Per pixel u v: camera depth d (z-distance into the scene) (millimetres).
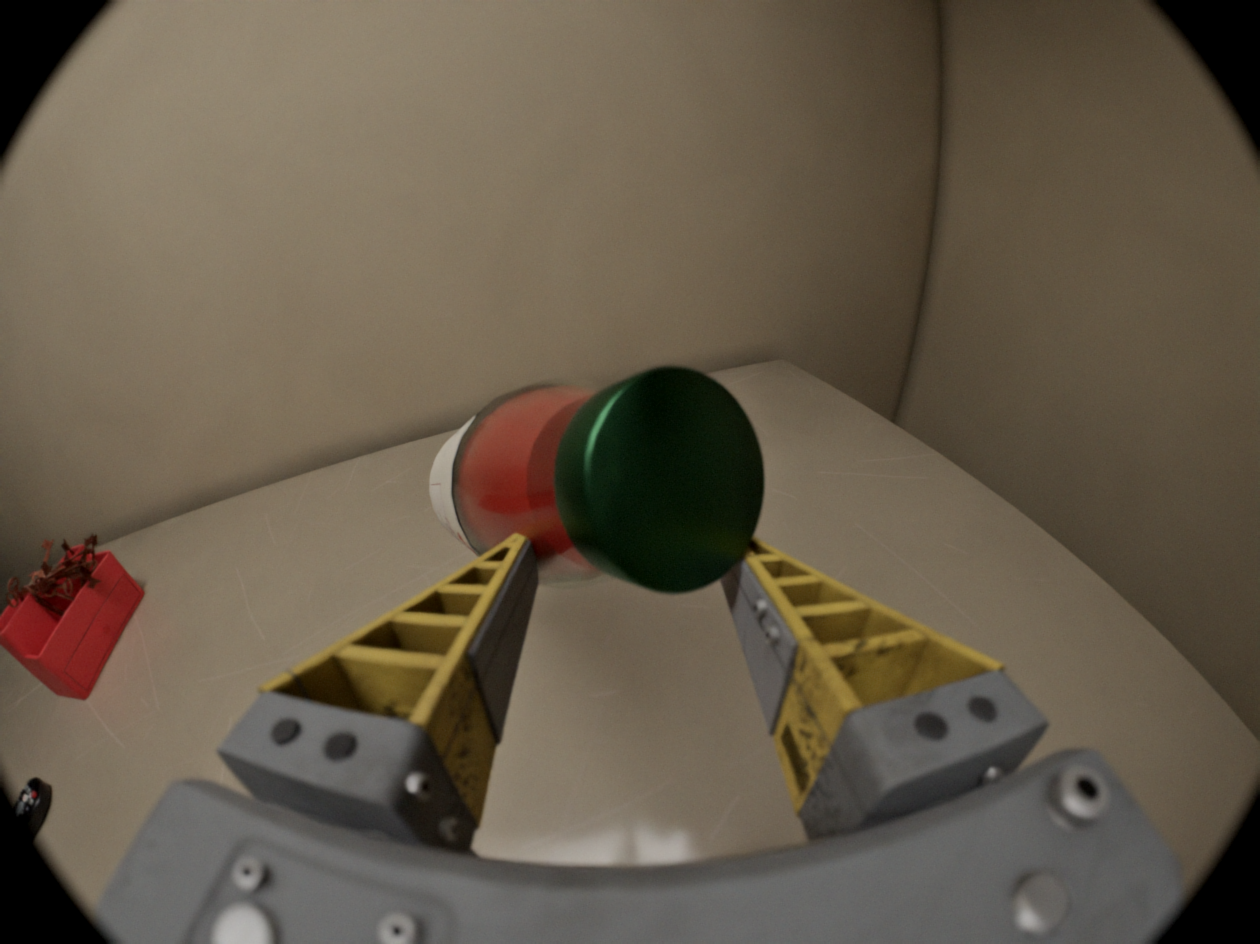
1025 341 675
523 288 612
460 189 495
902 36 497
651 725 274
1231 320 226
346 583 396
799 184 653
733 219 658
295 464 609
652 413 80
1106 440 536
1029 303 636
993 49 419
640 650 328
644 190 585
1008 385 750
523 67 420
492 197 519
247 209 379
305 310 496
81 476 396
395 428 654
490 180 503
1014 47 376
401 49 346
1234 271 193
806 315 824
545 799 230
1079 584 300
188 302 398
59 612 222
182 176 300
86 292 285
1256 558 218
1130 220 354
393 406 633
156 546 446
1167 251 307
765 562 91
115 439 416
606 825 215
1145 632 226
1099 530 575
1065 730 194
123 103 179
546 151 505
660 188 591
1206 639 308
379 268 512
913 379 1033
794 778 57
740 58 488
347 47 313
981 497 436
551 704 291
